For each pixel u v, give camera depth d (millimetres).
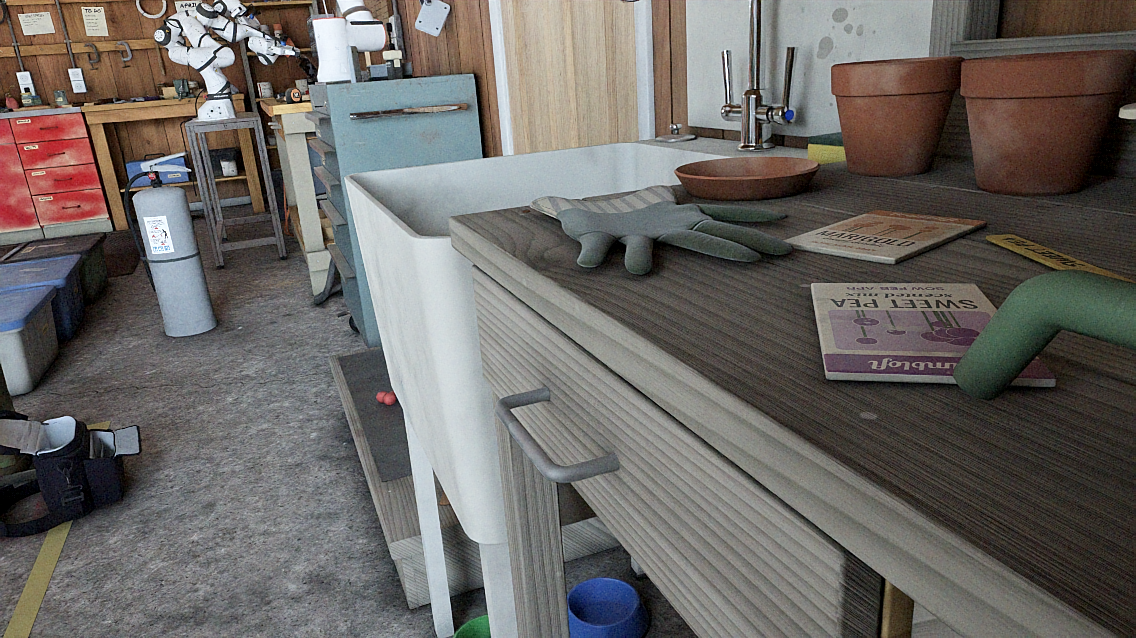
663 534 362
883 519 216
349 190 1105
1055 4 716
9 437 1874
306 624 1492
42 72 5969
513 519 725
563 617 765
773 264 449
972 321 319
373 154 2392
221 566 1692
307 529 1807
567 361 445
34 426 1978
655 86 1434
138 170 5987
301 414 2430
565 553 1611
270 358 2943
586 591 1476
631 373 359
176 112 5829
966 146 745
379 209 847
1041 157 552
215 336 3250
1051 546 187
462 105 2395
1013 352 235
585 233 503
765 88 1125
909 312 334
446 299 699
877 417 256
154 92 6280
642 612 1407
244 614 1533
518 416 569
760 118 1050
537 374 505
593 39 1656
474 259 601
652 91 1441
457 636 1364
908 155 677
